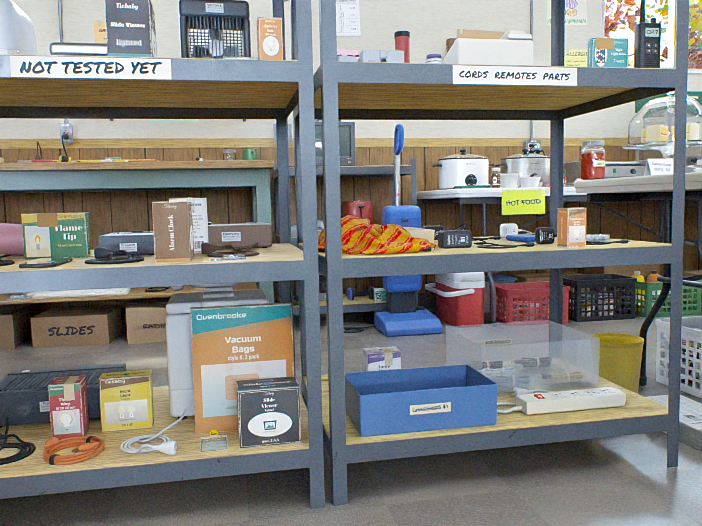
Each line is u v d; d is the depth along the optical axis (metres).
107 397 1.547
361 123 3.915
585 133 4.212
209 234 1.729
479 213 4.111
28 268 1.305
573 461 1.657
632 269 4.012
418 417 1.498
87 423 1.550
